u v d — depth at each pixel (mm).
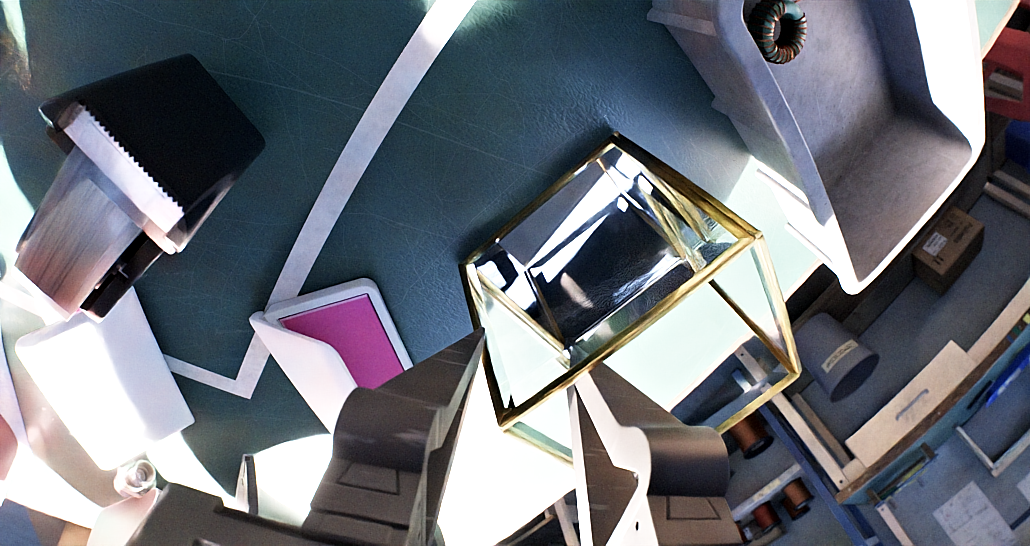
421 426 81
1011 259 1161
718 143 199
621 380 123
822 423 1642
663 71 171
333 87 148
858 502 1131
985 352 814
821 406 1714
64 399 145
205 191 93
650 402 111
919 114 188
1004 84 879
